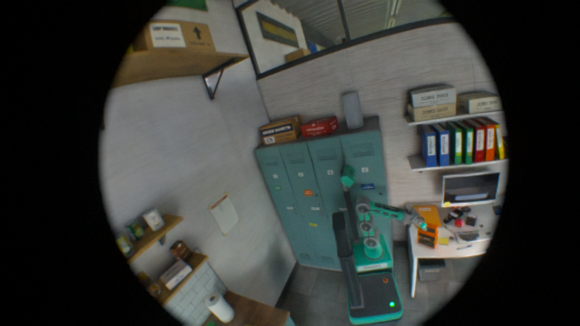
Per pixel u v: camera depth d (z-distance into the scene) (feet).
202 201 4.363
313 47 12.962
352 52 5.303
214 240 4.506
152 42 2.486
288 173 6.038
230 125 5.483
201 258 3.491
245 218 5.611
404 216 3.752
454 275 5.431
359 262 4.442
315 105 6.424
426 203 6.215
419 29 4.392
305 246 7.300
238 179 5.543
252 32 6.888
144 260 2.935
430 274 5.503
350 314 4.915
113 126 2.746
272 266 6.477
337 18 13.485
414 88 5.074
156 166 3.470
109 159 2.650
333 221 4.356
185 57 3.036
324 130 5.308
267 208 6.651
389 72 5.158
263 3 7.804
